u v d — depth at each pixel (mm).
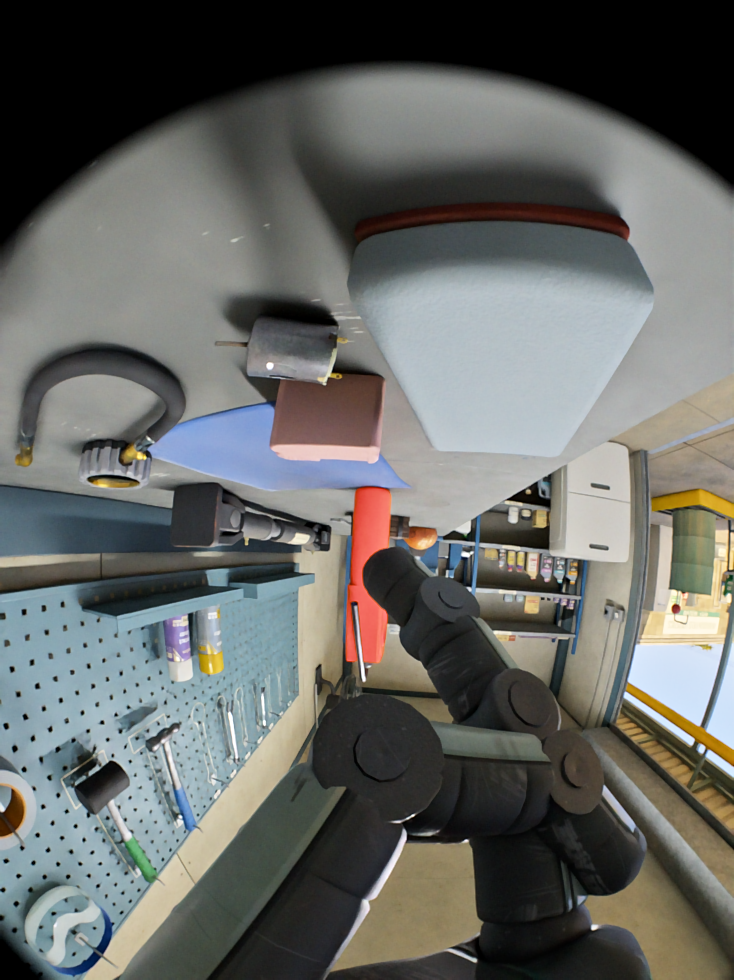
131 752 404
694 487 1881
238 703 883
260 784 1053
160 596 496
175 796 471
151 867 312
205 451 218
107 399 99
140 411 125
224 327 76
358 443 125
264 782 1094
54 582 278
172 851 434
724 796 1533
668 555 3801
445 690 69
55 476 192
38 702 215
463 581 2740
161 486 335
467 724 64
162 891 360
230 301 63
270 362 79
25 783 128
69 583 301
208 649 624
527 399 78
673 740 2702
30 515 208
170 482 318
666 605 3895
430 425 110
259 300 66
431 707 2720
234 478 325
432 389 82
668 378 71
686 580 2218
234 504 424
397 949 590
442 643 72
